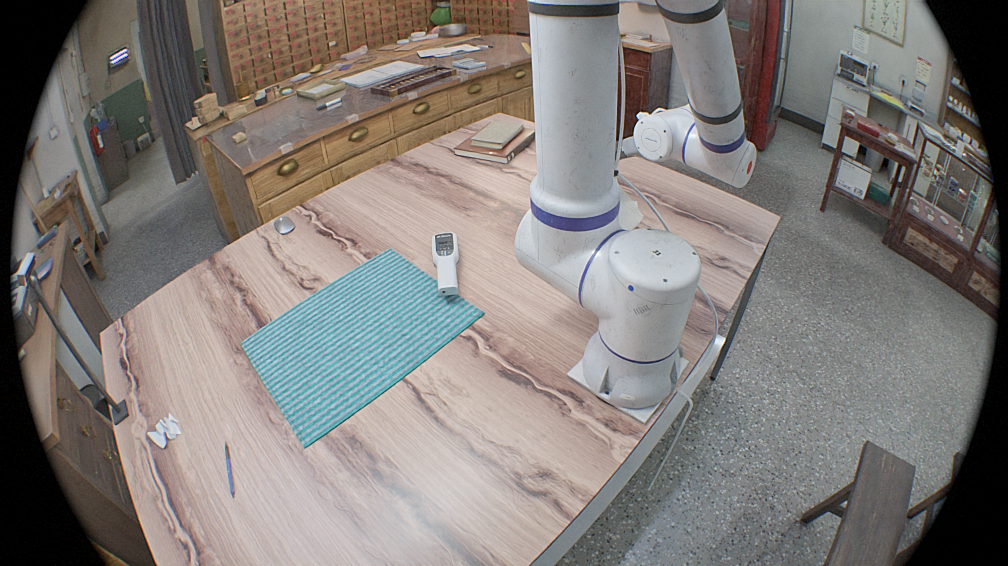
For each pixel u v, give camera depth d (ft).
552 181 2.368
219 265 4.021
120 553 2.630
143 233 9.989
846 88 10.792
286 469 2.381
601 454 2.477
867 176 8.272
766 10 9.393
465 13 13.539
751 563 3.800
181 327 3.327
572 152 2.204
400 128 6.444
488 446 2.560
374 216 4.536
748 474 4.764
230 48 9.828
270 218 5.317
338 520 2.149
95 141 11.150
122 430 2.394
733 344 6.495
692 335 3.150
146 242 9.588
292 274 3.861
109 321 6.141
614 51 1.936
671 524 4.423
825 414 5.222
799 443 4.955
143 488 2.056
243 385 2.876
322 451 2.506
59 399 2.531
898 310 6.615
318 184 5.699
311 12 11.233
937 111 9.179
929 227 7.014
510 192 4.780
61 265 3.984
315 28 11.624
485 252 3.999
